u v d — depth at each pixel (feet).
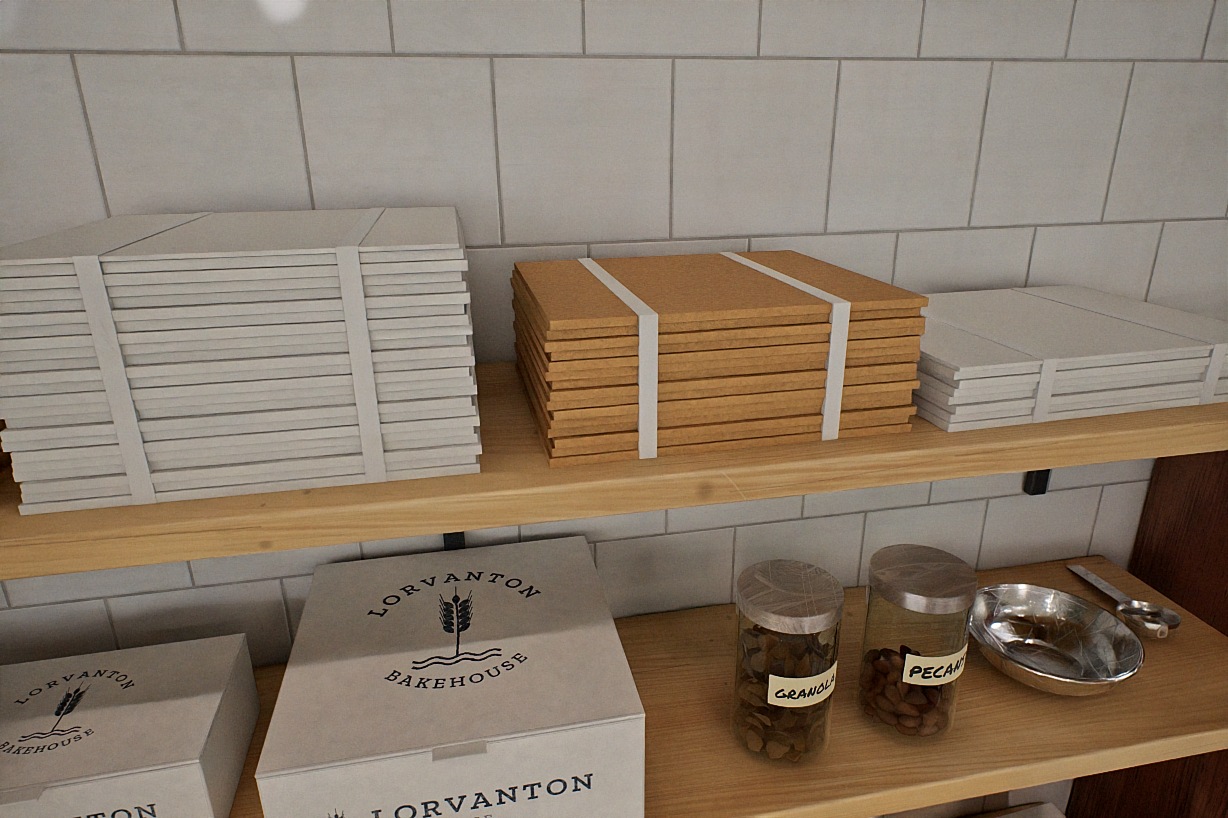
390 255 1.431
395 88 2.069
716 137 2.286
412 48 2.045
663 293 1.766
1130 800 3.300
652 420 1.641
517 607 2.203
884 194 2.454
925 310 2.272
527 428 1.840
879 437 1.770
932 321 2.147
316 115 2.052
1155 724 2.266
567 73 2.144
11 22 1.854
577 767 1.817
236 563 2.424
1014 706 2.340
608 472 1.604
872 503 2.850
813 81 2.289
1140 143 2.579
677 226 2.352
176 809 1.847
